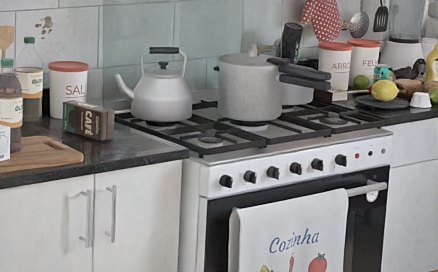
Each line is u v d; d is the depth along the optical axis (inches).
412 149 161.20
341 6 178.91
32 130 138.69
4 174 120.75
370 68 171.82
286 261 140.12
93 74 152.88
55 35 147.94
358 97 162.29
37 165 123.60
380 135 150.66
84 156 128.88
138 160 130.03
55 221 126.23
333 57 167.18
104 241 131.01
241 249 135.25
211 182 134.08
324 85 141.81
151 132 141.56
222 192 135.49
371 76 172.30
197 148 135.28
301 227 141.14
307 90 157.04
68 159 125.62
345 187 148.60
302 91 156.46
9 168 121.77
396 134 158.41
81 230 128.67
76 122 137.25
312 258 143.01
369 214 152.66
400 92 164.34
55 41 148.13
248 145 138.21
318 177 145.75
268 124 152.45
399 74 169.50
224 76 146.85
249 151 139.06
